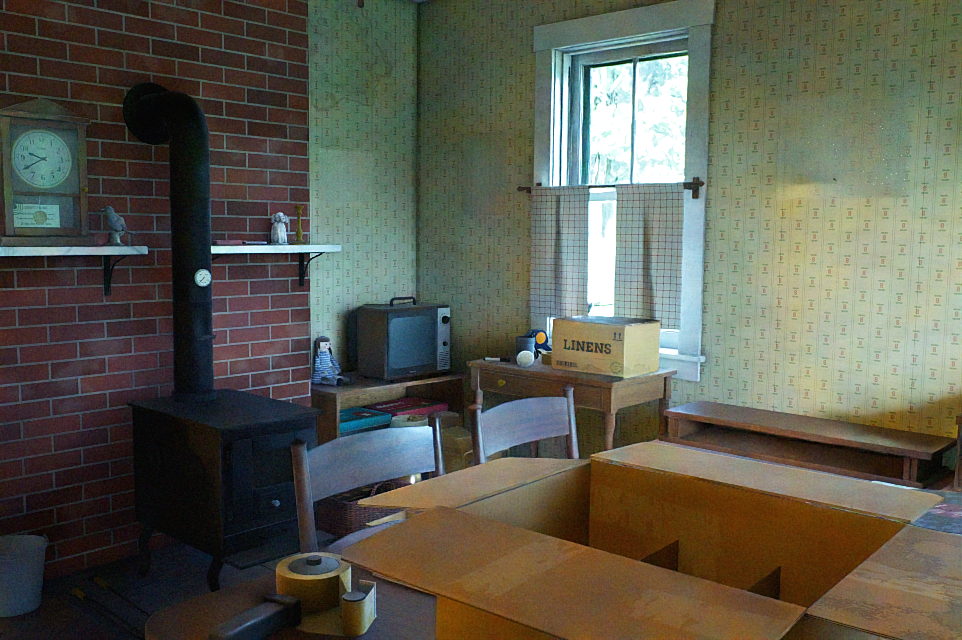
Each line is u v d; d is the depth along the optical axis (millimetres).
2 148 2971
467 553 842
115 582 3313
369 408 4685
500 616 723
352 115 4671
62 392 3327
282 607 1239
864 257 3424
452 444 4301
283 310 4026
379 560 838
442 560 830
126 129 3429
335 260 4662
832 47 3452
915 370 3328
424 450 1788
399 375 4455
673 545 1097
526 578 786
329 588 1301
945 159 3212
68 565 3394
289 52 3944
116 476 3507
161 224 3564
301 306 4097
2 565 2985
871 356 3431
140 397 3555
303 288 4097
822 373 3563
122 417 3506
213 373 3432
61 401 3327
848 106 3426
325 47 4511
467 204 4790
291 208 4015
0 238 2981
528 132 4479
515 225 4576
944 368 3260
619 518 1165
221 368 3815
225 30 3706
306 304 4117
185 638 1215
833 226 3495
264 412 3186
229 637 1156
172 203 3305
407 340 4462
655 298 3926
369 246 4824
